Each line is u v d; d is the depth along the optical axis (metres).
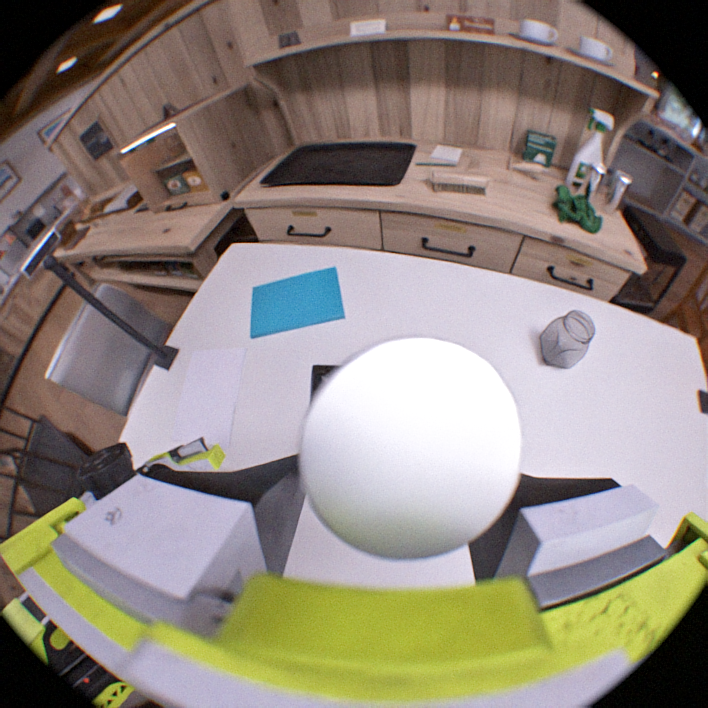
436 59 0.495
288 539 0.075
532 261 0.588
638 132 1.140
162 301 1.979
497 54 0.406
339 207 0.679
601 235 0.459
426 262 0.593
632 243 0.435
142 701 0.290
